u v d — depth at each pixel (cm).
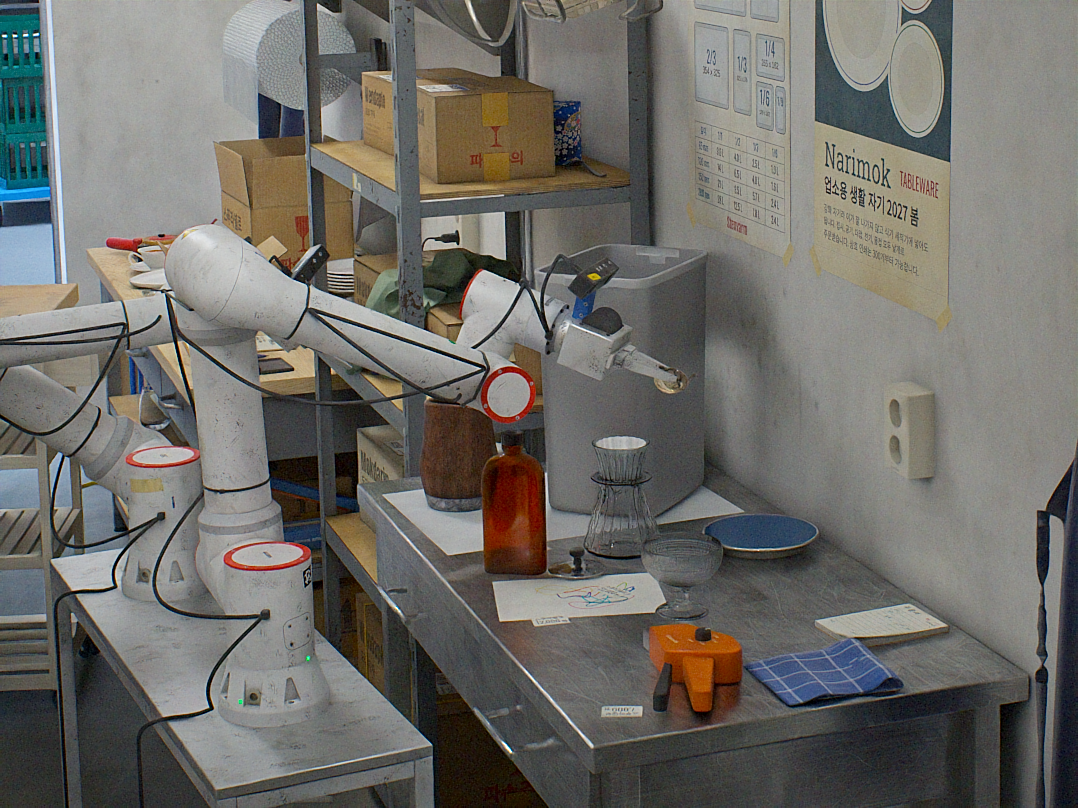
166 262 300.0
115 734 478.7
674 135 383.4
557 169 405.4
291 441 463.4
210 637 320.6
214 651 314.9
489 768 402.9
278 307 283.7
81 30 705.0
